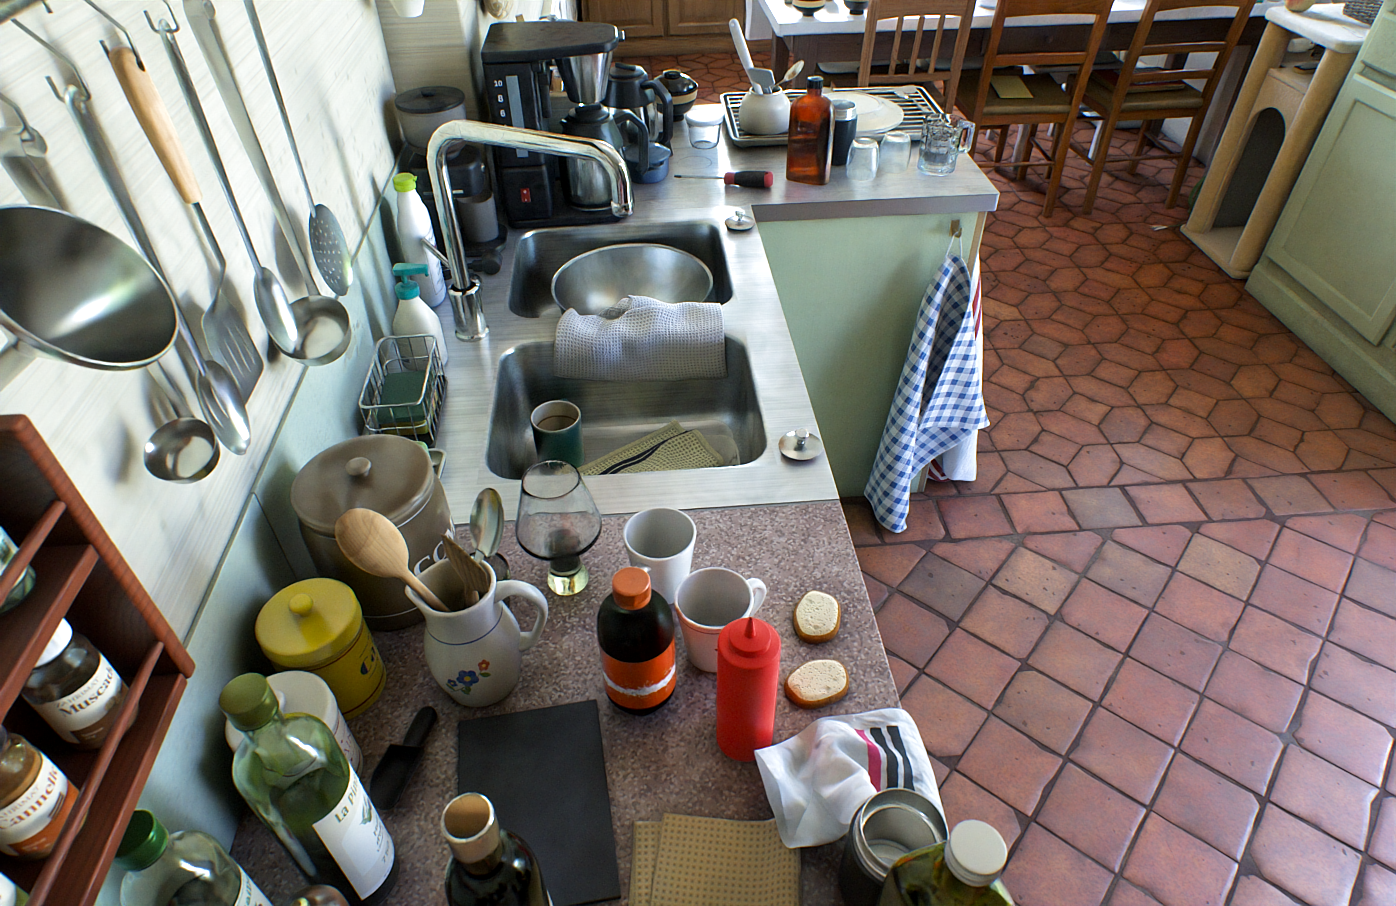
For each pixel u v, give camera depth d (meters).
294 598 0.819
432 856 0.772
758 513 1.092
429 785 0.823
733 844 0.768
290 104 1.046
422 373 1.255
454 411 1.259
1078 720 1.827
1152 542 2.206
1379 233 2.547
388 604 0.923
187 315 0.775
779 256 1.849
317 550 0.880
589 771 0.824
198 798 0.730
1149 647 1.964
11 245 0.485
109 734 0.521
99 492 0.634
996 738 1.799
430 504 0.908
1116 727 1.813
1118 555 2.175
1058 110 3.314
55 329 0.517
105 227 0.662
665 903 0.731
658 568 0.924
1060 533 2.238
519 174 1.607
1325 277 2.754
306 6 1.120
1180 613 2.036
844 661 0.922
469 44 1.518
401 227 1.376
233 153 0.886
